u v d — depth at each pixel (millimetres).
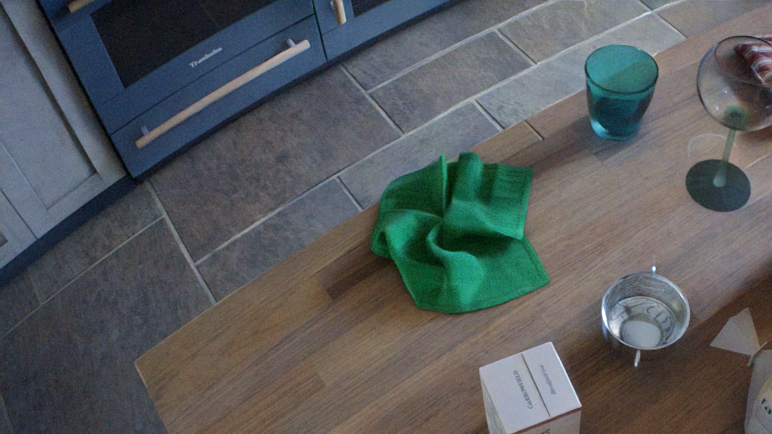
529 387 736
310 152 2132
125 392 1870
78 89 1643
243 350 900
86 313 1949
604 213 973
